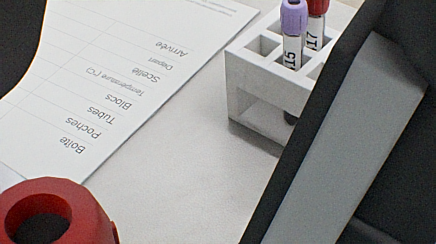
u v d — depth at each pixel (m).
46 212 0.095
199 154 0.536
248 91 0.528
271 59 0.510
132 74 0.596
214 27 0.632
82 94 0.583
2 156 0.541
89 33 0.635
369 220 0.063
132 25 0.640
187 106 0.571
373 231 0.064
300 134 0.057
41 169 0.530
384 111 0.053
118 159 0.537
